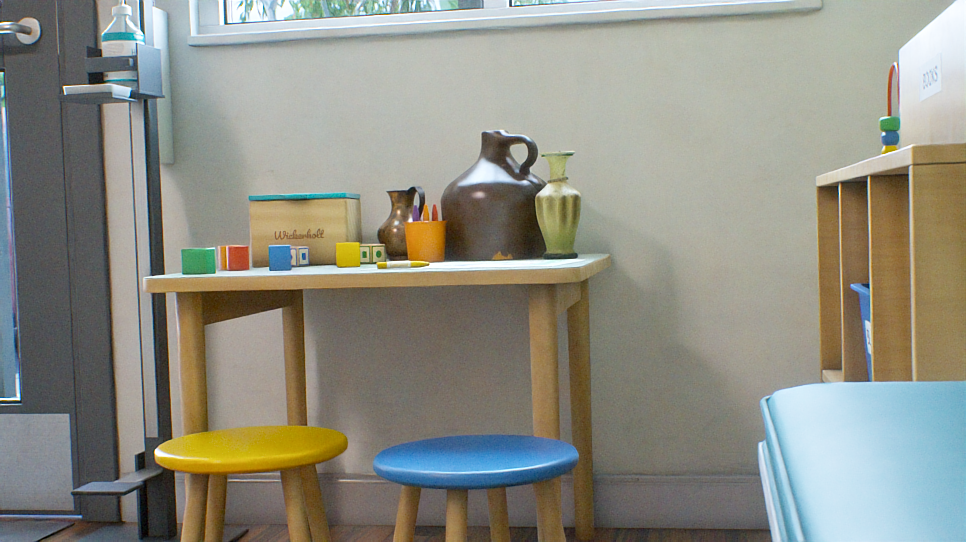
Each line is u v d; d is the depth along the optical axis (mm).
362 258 2102
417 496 1642
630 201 2294
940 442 632
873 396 791
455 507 1525
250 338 2434
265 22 2459
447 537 1526
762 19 2237
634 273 2300
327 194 2121
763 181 2251
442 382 2373
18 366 2535
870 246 1273
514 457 1568
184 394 1862
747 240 2262
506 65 2320
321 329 2409
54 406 2518
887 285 1270
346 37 2365
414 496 1639
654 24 2270
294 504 1683
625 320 2307
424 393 2380
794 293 2252
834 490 550
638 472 2318
